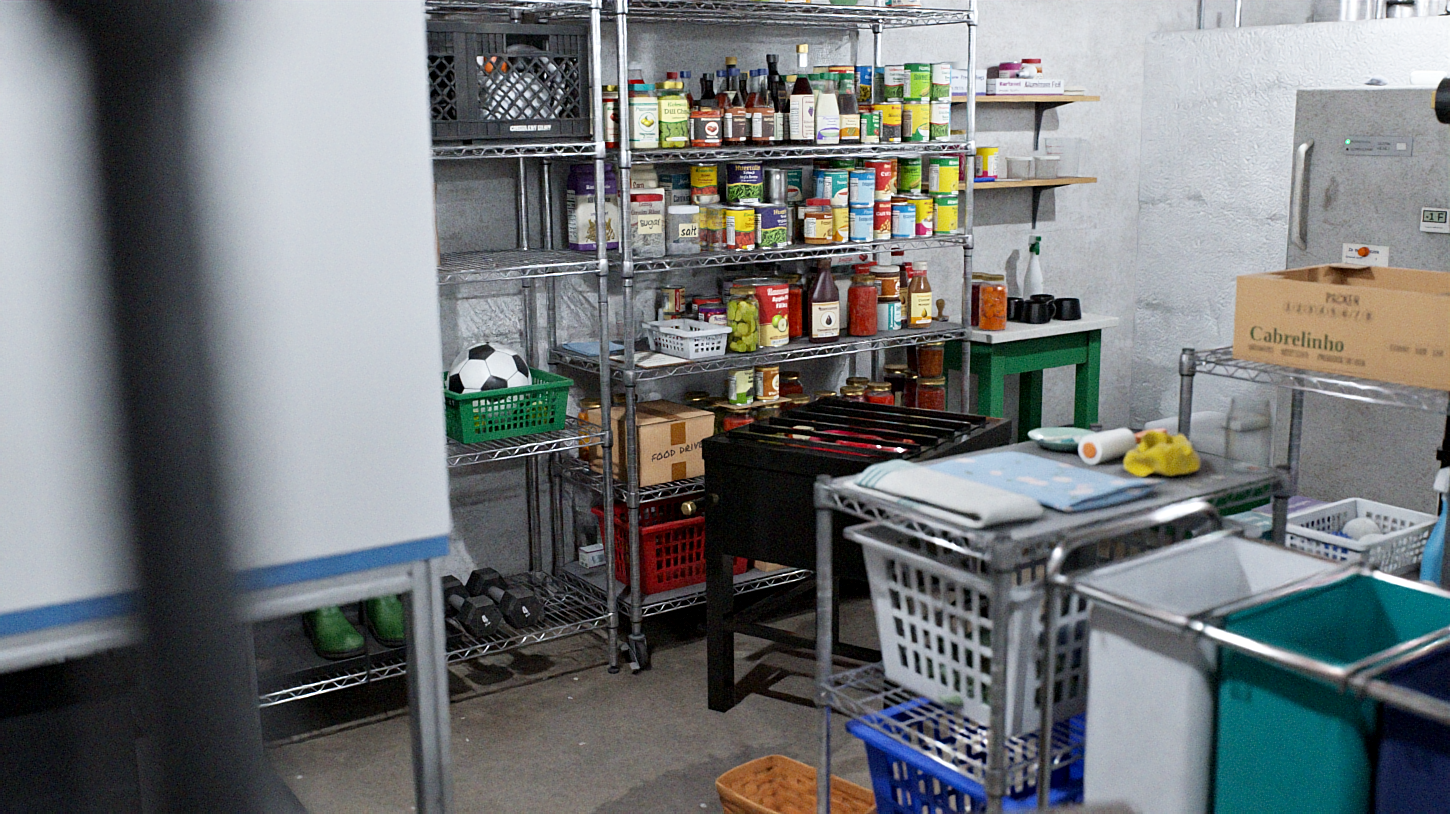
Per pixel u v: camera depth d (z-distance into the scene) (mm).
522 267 3466
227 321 228
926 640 4019
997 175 4878
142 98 214
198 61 218
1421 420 3884
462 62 3315
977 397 5126
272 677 247
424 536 1943
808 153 4178
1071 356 4817
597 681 3758
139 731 233
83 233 218
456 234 3901
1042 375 5115
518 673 3817
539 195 4024
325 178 1791
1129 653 2004
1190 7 5446
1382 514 2973
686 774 3222
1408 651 1748
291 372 1807
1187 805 1962
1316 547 2808
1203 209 5209
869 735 2523
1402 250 3870
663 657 3918
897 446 3308
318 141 1779
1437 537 2628
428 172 1864
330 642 3457
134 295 218
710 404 4047
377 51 1801
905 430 3784
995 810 2196
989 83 4729
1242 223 5080
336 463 1859
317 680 3782
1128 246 5457
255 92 1728
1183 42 5191
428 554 1957
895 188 4383
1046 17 5025
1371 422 4008
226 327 228
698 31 4231
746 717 3523
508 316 4029
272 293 1778
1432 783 1645
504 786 3174
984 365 4621
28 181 1607
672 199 4003
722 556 3472
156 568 227
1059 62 5095
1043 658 2095
